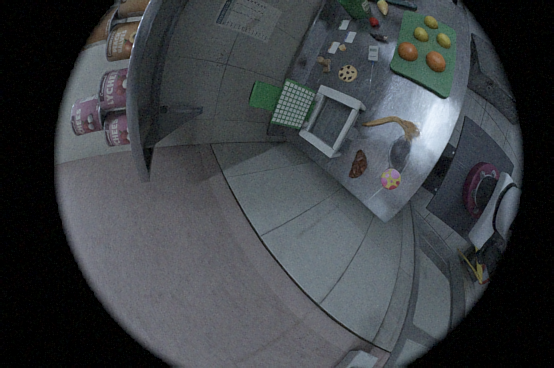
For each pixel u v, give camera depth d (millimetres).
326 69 444
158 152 306
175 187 256
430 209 253
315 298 170
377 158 380
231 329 79
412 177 298
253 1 210
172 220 193
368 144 398
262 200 354
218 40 259
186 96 309
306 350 64
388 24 225
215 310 100
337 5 306
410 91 264
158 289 73
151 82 165
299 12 310
